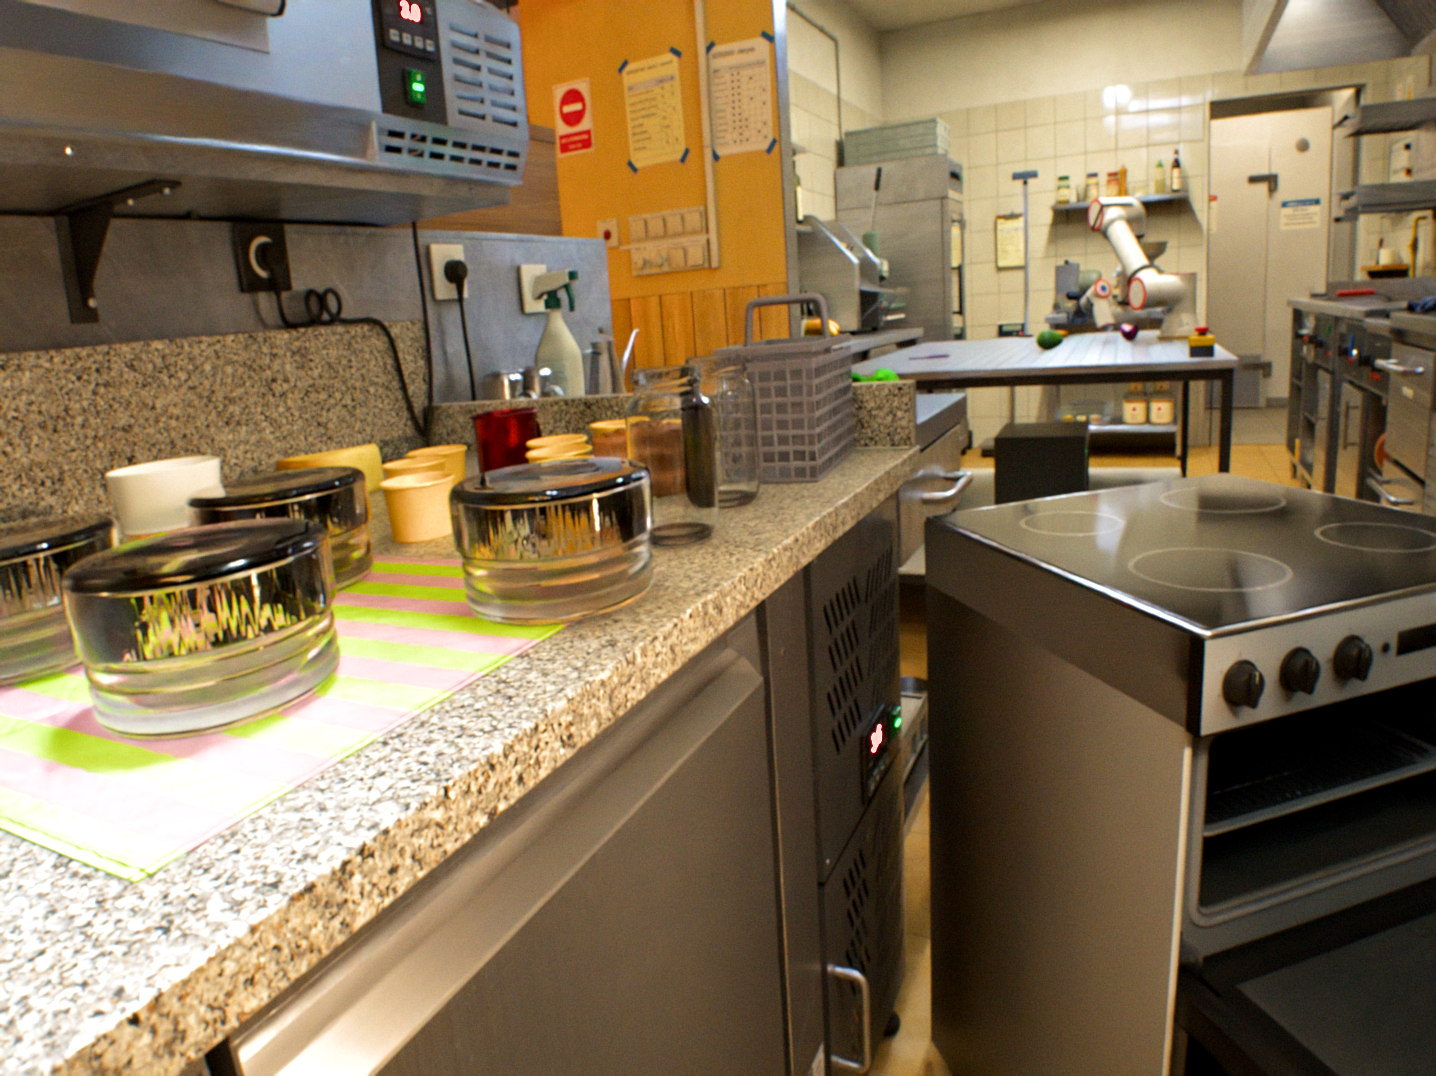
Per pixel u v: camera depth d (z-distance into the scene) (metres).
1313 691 0.762
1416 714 1.013
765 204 2.864
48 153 0.776
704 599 0.618
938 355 3.588
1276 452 5.807
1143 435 6.383
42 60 0.733
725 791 0.728
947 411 1.580
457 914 0.469
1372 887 0.934
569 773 0.585
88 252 0.999
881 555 1.129
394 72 1.097
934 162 5.429
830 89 5.621
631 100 2.985
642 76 2.950
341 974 0.418
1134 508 1.179
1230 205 7.506
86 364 1.000
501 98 1.282
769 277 2.910
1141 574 0.912
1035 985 1.079
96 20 0.770
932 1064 1.386
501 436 1.125
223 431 1.163
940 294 5.583
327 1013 0.400
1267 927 0.903
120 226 1.065
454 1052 0.443
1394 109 4.121
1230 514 1.109
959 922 1.267
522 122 1.327
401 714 0.467
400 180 1.167
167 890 0.326
